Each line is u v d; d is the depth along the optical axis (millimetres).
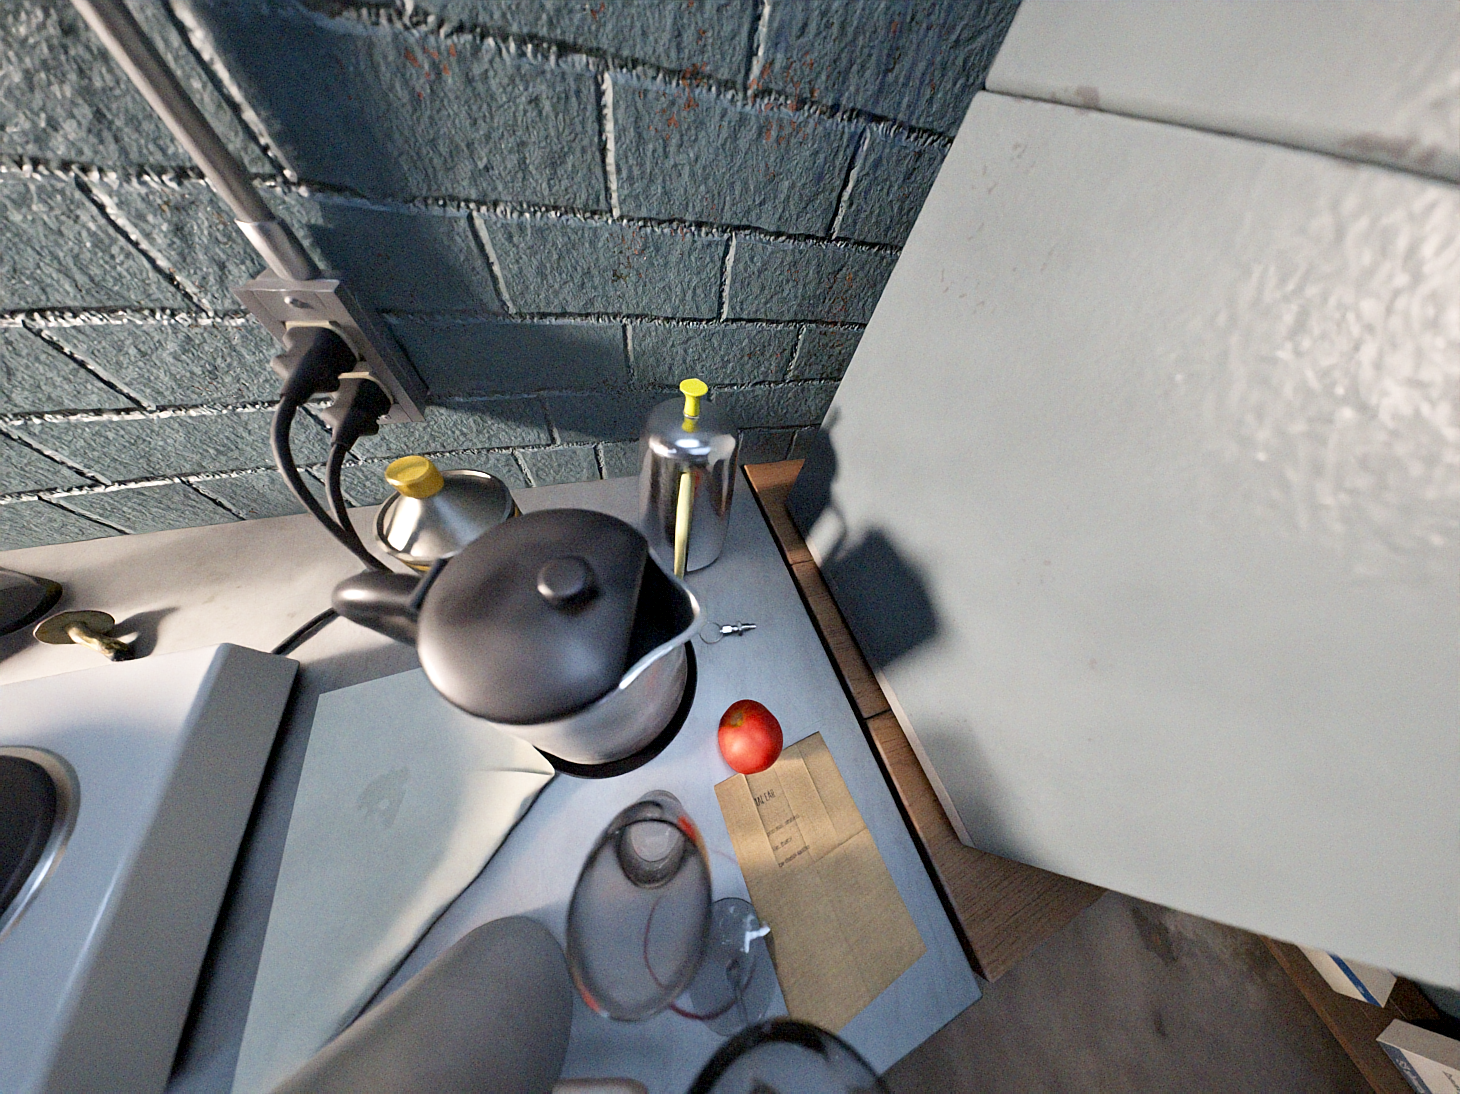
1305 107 103
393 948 214
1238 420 127
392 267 247
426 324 282
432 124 201
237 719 245
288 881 234
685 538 272
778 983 243
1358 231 100
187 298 227
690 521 346
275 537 371
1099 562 175
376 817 259
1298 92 104
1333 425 110
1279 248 113
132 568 330
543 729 144
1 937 159
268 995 206
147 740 210
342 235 226
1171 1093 817
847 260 338
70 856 179
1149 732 168
